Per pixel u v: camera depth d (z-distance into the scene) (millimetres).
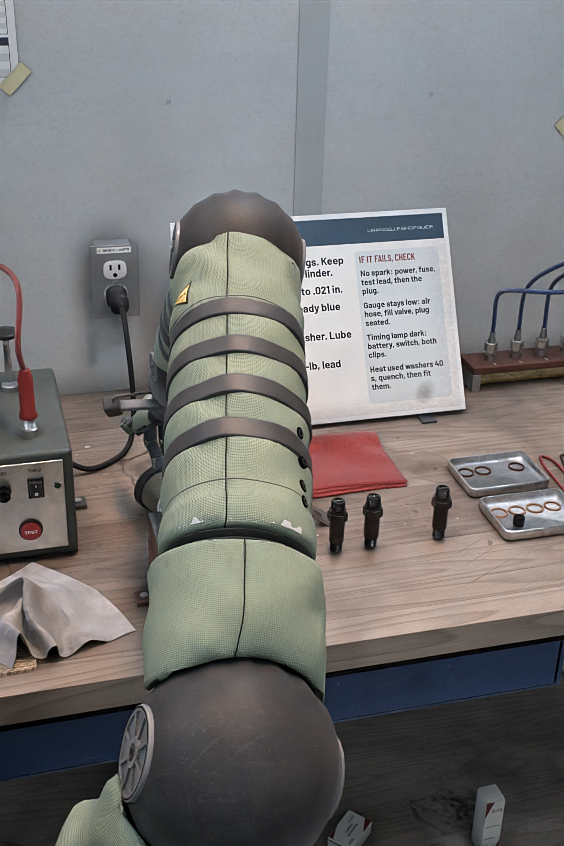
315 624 649
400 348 1742
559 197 1874
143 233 1711
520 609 1323
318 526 1471
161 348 1143
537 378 1899
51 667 1209
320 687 647
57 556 1394
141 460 1614
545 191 1862
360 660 1276
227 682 602
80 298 1731
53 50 1560
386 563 1399
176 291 825
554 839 1896
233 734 580
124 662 1219
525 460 1628
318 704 624
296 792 583
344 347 1720
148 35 1584
